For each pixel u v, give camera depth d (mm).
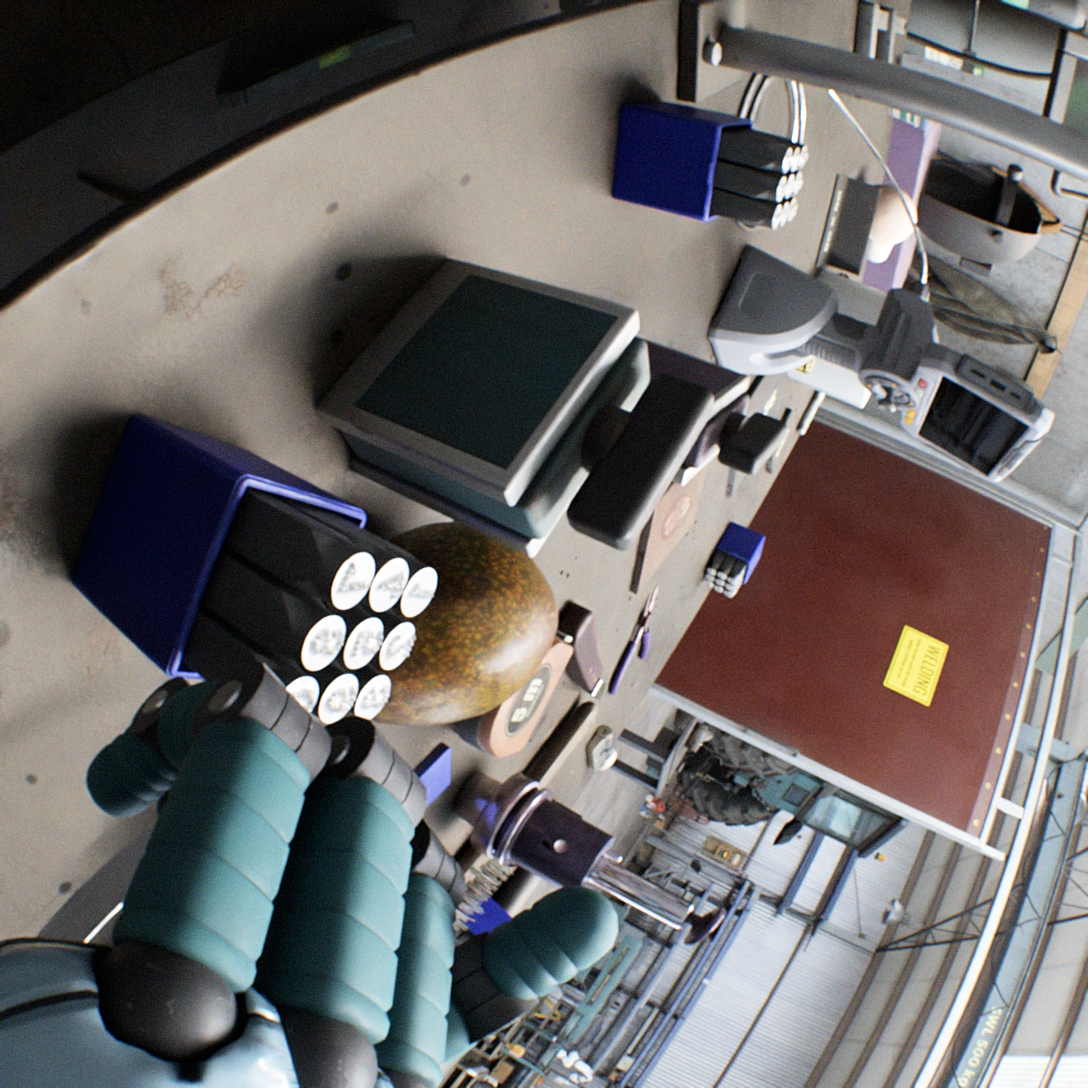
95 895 150
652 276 405
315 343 211
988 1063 2761
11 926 174
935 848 11883
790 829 9009
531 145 254
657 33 286
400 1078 69
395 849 84
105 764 91
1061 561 2839
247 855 64
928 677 2562
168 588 150
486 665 248
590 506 206
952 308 2614
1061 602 3380
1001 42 960
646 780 4318
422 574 168
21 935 178
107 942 221
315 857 76
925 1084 1642
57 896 191
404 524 298
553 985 96
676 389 219
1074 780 3755
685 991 10514
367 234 208
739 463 338
